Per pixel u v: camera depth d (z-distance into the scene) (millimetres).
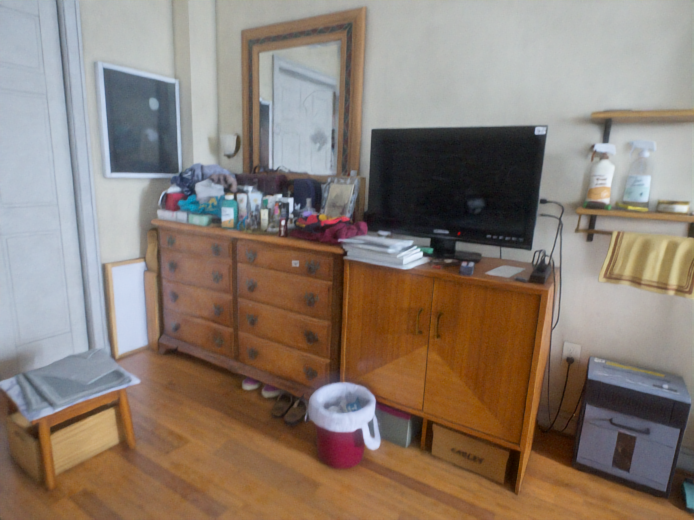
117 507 1453
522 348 1493
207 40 2680
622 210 1598
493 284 1502
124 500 1484
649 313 1724
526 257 1942
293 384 2117
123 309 2550
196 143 2721
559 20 1727
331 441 1658
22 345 2205
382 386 1834
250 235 2081
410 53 2076
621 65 1643
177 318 2538
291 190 2556
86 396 1577
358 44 2171
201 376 2386
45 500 1469
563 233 1845
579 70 1718
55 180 2233
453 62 1975
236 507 1475
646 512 1521
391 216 2019
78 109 2225
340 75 2265
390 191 2001
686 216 1434
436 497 1557
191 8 2550
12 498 1471
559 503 1550
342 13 2191
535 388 1516
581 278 1836
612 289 1781
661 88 1590
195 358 2606
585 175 1767
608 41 1652
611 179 1665
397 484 1615
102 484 1554
